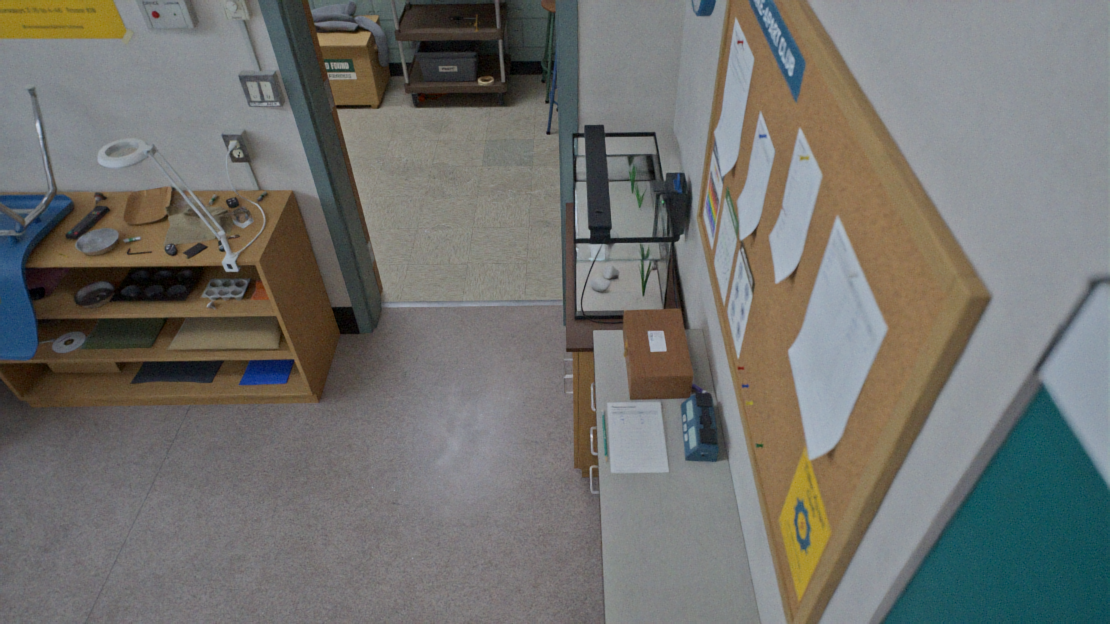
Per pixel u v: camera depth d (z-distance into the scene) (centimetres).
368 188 423.2
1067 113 55.9
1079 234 54.7
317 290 308.1
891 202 82.9
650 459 178.0
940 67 74.6
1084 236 54.2
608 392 193.8
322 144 272.3
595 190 223.4
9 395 314.0
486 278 364.5
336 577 252.4
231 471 284.3
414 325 341.1
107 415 305.3
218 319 293.1
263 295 276.2
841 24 101.4
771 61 131.3
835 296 100.2
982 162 67.2
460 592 247.8
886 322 84.5
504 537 262.2
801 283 115.4
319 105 267.0
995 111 65.2
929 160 77.0
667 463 177.1
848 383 95.8
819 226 106.8
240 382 305.4
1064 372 40.6
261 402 307.7
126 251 255.9
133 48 244.9
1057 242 57.1
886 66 87.2
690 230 230.3
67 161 275.2
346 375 319.2
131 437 296.9
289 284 277.9
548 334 335.6
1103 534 51.1
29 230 260.6
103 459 289.4
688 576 156.7
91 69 250.1
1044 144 58.6
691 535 163.6
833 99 100.7
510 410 303.8
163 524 268.3
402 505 272.2
